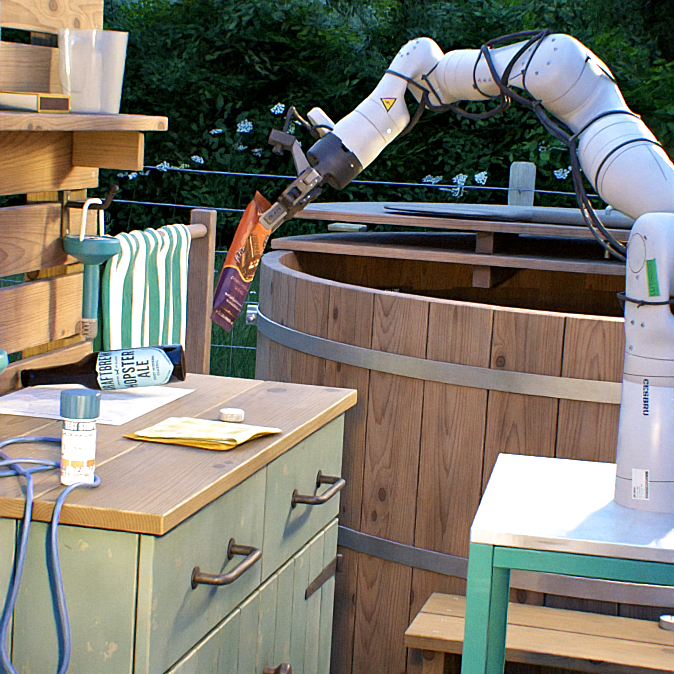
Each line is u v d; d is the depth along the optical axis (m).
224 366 6.590
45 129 2.076
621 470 1.906
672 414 1.867
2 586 1.766
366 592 3.274
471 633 1.777
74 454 1.796
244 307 7.800
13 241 2.320
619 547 1.738
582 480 2.025
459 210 3.937
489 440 3.083
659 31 13.239
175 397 2.353
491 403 3.074
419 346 3.144
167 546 1.763
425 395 3.144
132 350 2.353
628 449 1.894
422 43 2.444
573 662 2.796
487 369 3.067
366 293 3.225
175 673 1.830
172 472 1.891
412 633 2.859
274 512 2.166
